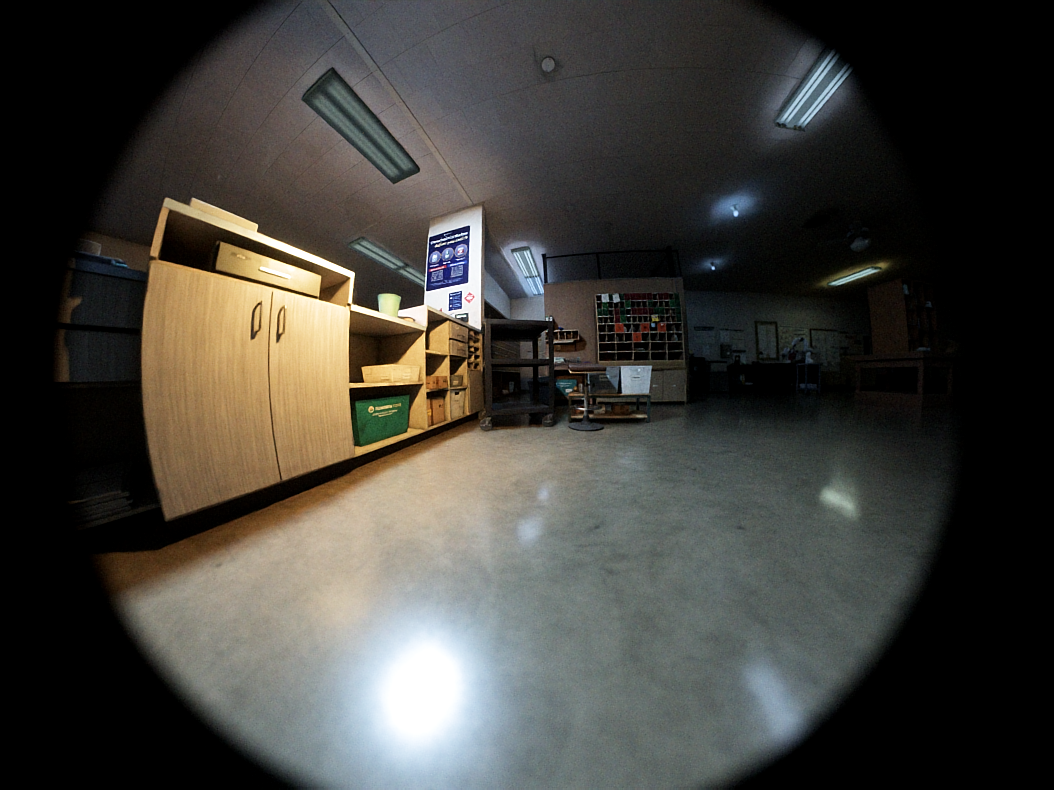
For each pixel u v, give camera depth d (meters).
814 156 0.957
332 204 2.132
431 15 0.565
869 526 0.261
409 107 1.196
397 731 0.128
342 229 2.675
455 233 2.712
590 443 1.524
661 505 0.688
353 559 0.449
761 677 0.130
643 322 3.265
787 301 4.292
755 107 0.835
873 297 1.491
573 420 2.366
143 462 0.389
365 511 0.680
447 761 0.103
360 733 0.114
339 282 0.975
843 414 1.360
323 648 0.215
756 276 3.762
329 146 1.355
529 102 1.250
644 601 0.338
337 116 1.065
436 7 0.524
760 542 0.394
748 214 2.100
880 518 0.259
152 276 0.244
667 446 1.312
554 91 1.143
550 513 0.723
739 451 1.041
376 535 0.562
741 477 0.756
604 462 1.160
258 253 0.572
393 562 0.466
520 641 0.286
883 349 1.435
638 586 0.380
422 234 3.189
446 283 2.767
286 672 0.154
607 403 3.486
